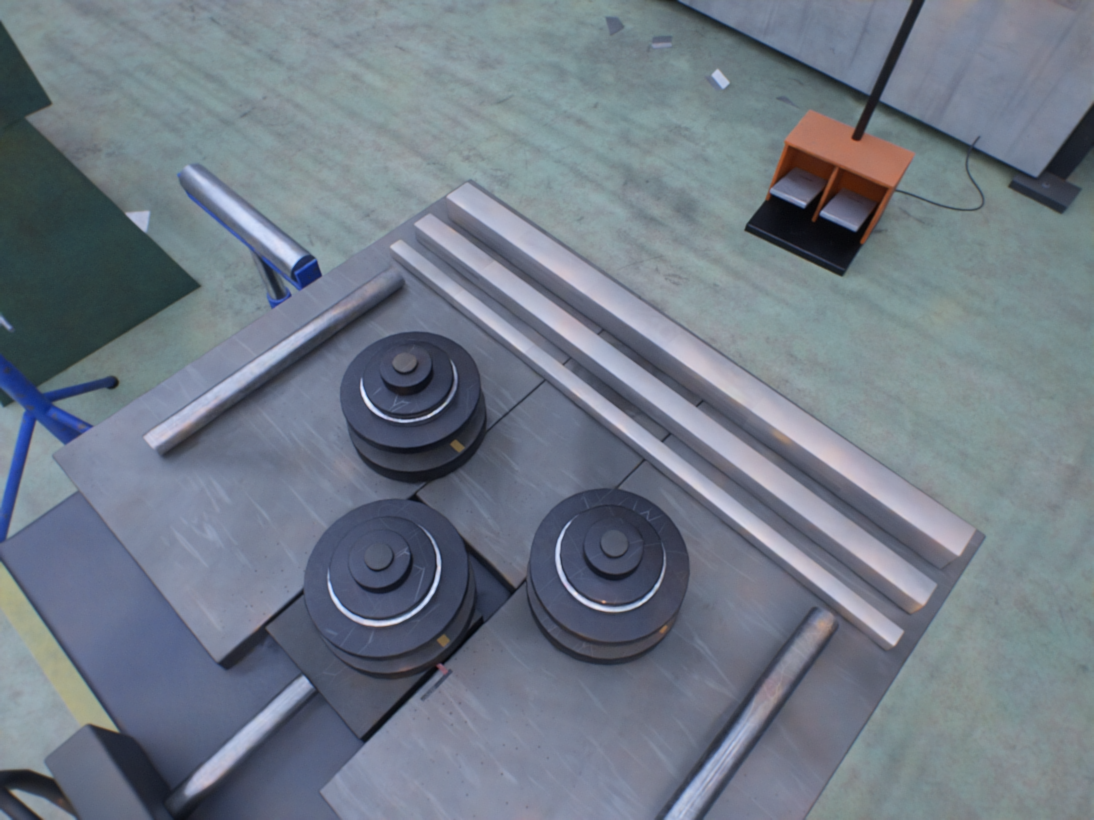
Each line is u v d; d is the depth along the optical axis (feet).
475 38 8.888
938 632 5.106
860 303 6.737
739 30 8.819
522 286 2.888
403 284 2.963
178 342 6.293
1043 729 4.779
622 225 7.208
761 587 2.350
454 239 3.018
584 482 2.537
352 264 3.060
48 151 4.983
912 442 5.940
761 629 2.277
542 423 2.662
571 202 7.367
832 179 6.722
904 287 6.859
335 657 2.191
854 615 2.248
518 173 7.582
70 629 2.317
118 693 2.218
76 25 8.817
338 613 2.023
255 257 3.952
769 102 8.348
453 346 2.534
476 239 3.157
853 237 7.062
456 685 2.163
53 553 2.451
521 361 2.811
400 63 8.570
